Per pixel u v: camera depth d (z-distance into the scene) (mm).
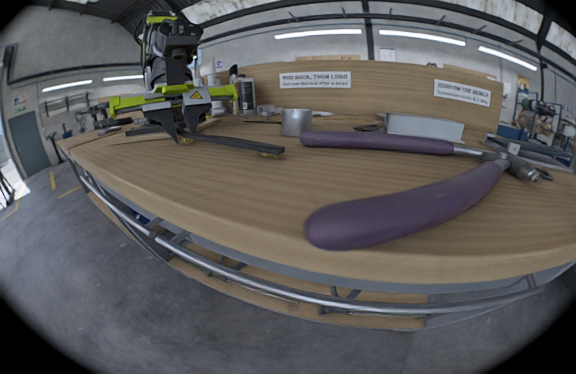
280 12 2675
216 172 137
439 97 434
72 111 2798
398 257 56
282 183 118
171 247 148
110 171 141
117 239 868
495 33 1153
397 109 512
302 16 2543
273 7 2546
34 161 1907
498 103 339
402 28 2140
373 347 282
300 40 3003
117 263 664
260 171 138
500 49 1332
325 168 141
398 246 60
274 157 162
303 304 459
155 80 194
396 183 113
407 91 469
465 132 353
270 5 2524
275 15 2753
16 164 1306
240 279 120
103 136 469
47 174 1924
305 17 2573
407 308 76
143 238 524
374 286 133
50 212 909
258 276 596
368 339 335
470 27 1369
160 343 237
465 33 1582
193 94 218
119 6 1602
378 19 2190
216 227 87
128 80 4183
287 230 75
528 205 60
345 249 55
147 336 252
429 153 167
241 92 608
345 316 388
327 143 187
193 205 93
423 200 60
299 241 69
